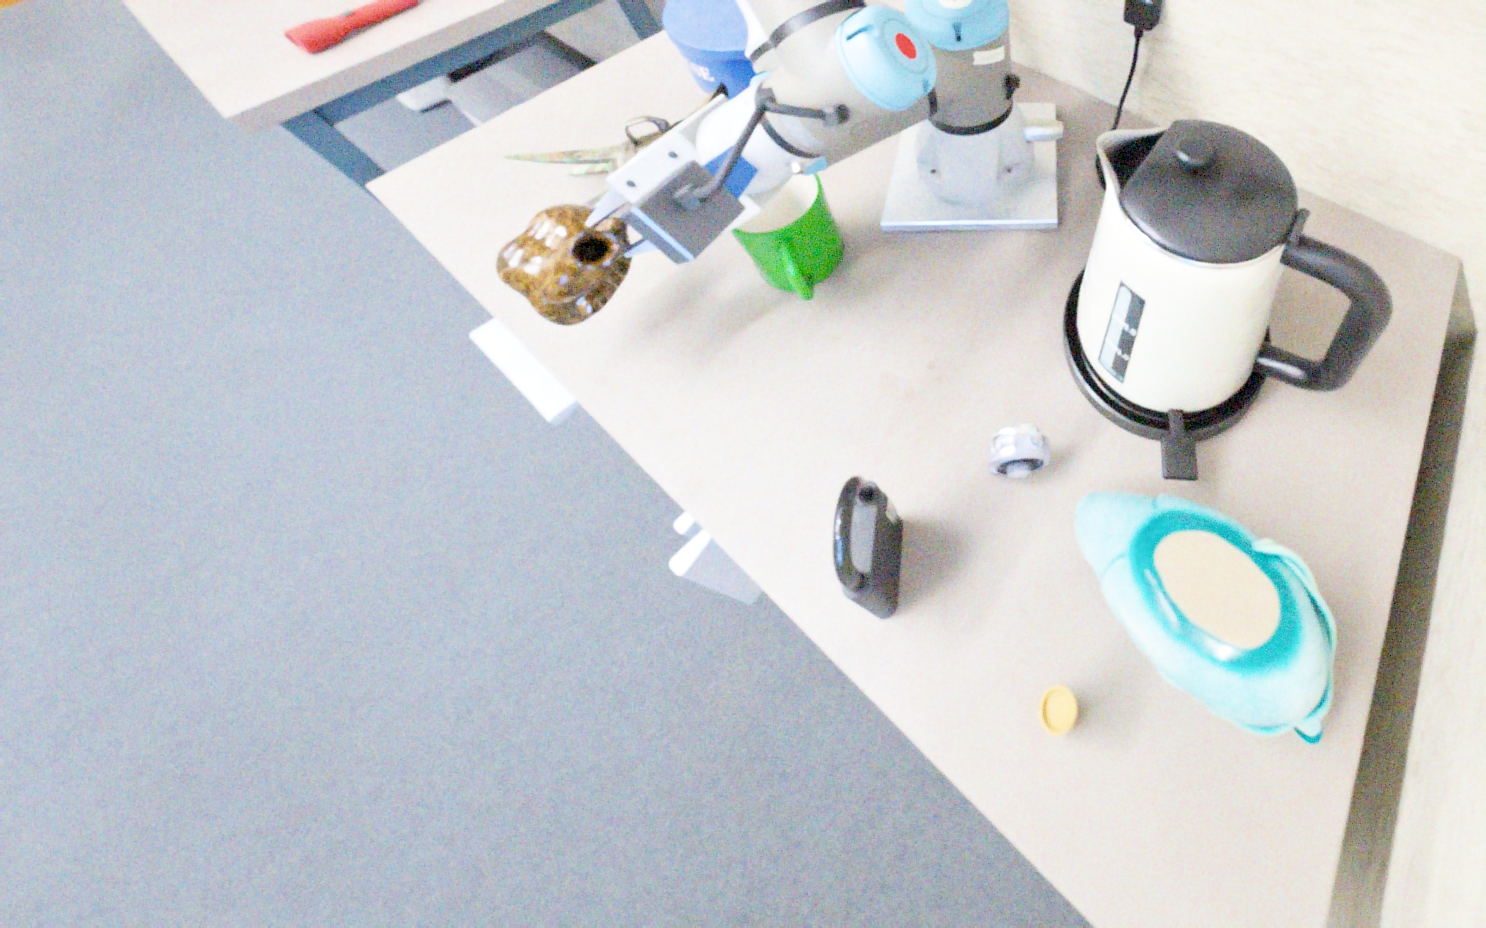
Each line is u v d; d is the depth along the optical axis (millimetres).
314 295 1500
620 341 528
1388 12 510
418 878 875
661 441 473
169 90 1988
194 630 1056
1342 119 597
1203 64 650
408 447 1269
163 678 1013
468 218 613
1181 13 626
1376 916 388
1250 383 502
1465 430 584
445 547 1150
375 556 1137
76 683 1006
